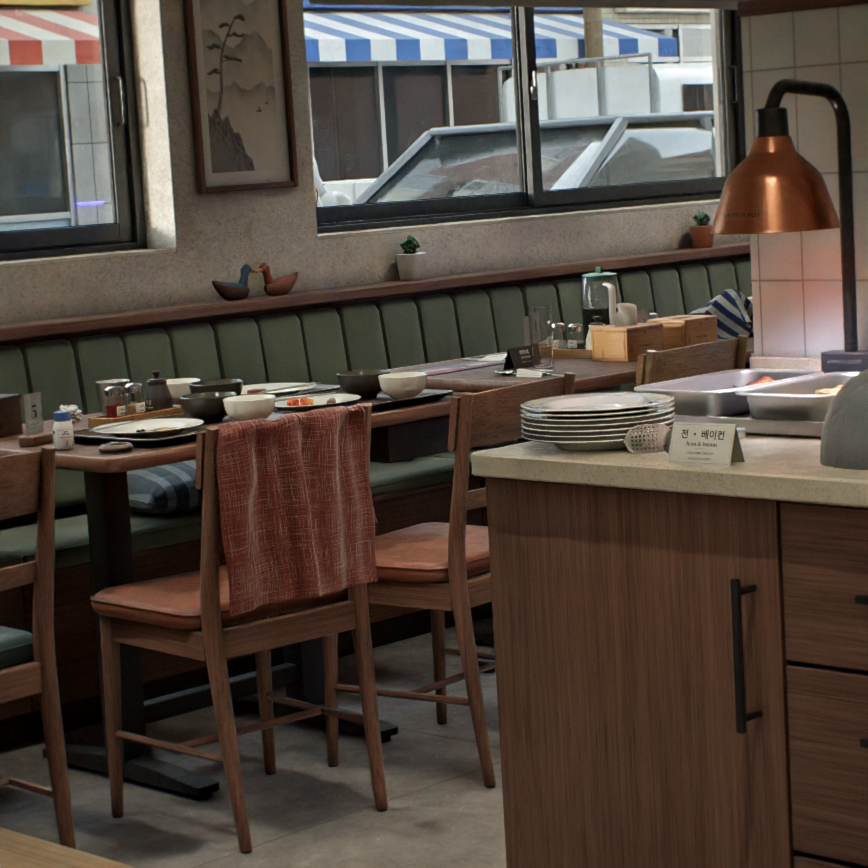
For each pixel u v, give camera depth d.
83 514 5.417
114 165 5.758
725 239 7.416
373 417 4.611
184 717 5.131
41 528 3.851
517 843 2.863
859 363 3.026
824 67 3.074
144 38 5.726
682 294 7.080
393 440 4.692
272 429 4.043
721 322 5.922
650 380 4.986
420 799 4.362
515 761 2.847
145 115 5.764
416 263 6.233
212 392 4.672
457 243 6.494
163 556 5.176
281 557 4.084
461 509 4.349
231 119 5.847
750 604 2.548
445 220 6.625
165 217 5.760
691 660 2.620
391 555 4.508
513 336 6.485
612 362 5.449
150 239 5.815
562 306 6.658
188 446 4.262
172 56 5.707
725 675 2.587
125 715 4.580
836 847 2.507
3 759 4.850
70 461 4.220
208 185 5.802
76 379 5.388
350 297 6.021
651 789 2.690
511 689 2.835
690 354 5.073
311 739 4.868
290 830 4.208
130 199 5.804
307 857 4.037
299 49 6.018
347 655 5.681
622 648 2.694
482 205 6.809
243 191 5.899
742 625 2.560
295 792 4.462
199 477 4.000
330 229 6.293
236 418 4.494
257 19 5.895
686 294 7.083
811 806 2.524
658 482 2.589
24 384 5.281
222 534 3.997
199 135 5.752
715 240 7.377
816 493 2.434
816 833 2.524
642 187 7.304
